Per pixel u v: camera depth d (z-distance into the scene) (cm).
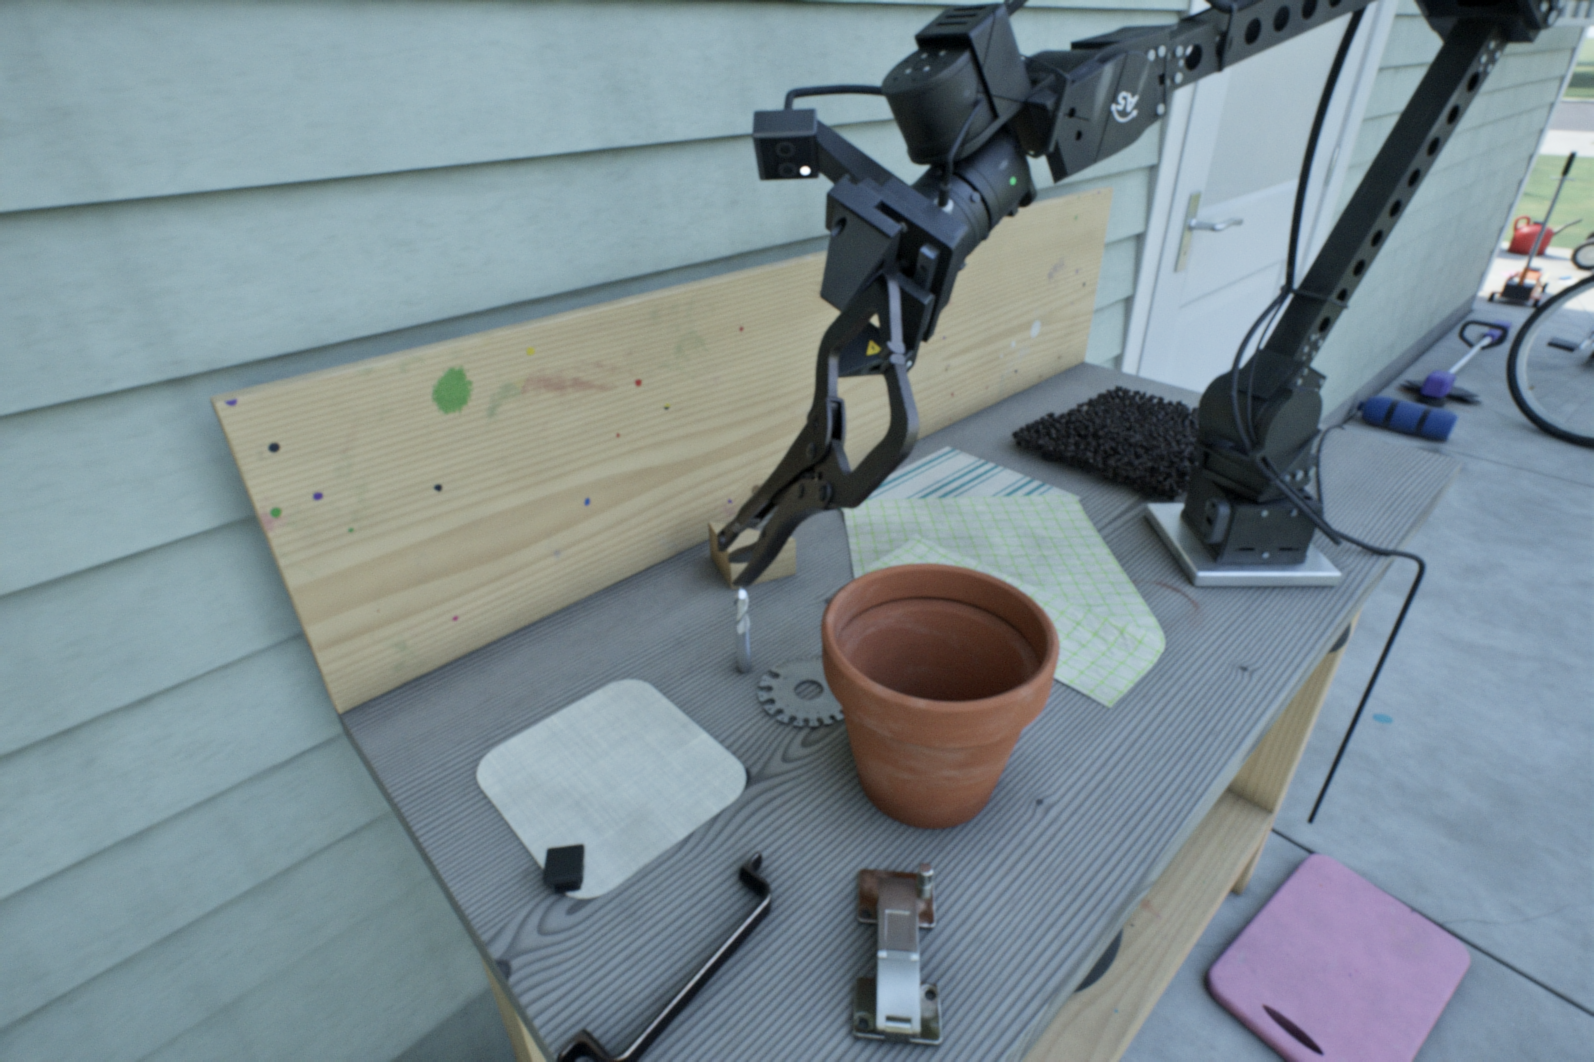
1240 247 180.6
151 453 56.5
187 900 69.2
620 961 48.8
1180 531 86.8
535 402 69.5
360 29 56.3
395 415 61.7
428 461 64.8
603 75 68.7
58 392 51.5
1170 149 139.8
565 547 77.1
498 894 52.8
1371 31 187.6
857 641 58.8
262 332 58.0
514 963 48.8
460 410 65.2
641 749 63.2
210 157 52.6
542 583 76.8
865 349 52.5
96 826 62.2
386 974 86.9
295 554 60.3
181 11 49.9
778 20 79.1
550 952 49.4
